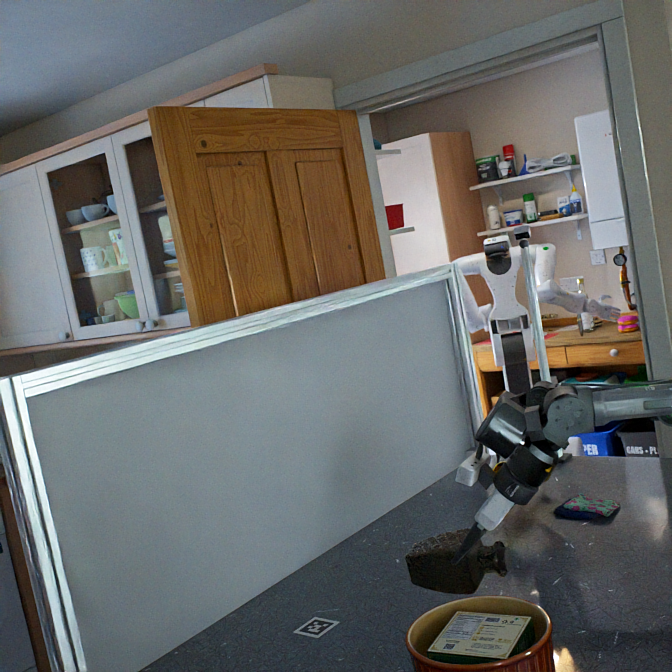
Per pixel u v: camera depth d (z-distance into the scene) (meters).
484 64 2.405
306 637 1.571
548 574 1.648
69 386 1.494
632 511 1.890
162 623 1.612
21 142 3.875
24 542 1.401
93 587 1.501
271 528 1.860
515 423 1.177
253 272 2.283
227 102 2.611
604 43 2.177
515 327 4.175
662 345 2.238
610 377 4.585
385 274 2.808
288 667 1.470
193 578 1.679
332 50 2.716
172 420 1.668
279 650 1.540
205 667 1.527
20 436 1.382
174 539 1.650
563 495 2.077
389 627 1.549
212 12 2.655
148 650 1.582
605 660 1.305
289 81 2.569
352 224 2.657
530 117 4.901
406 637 1.315
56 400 1.472
